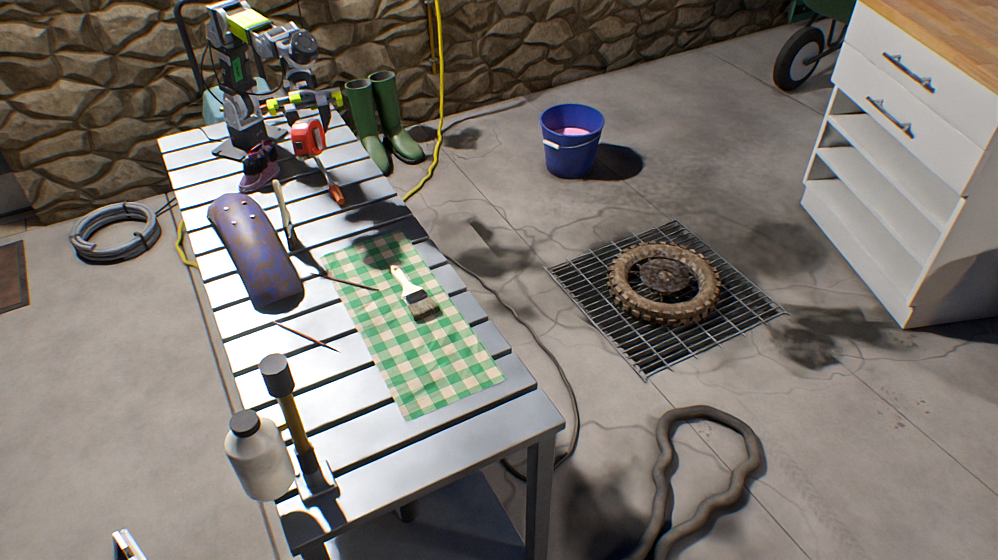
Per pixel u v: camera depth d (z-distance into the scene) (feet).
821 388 7.375
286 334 4.560
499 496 6.488
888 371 7.534
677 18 12.976
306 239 5.297
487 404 4.118
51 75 8.617
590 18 12.027
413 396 4.162
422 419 4.040
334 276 4.974
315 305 4.759
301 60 5.007
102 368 7.722
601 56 12.647
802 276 8.689
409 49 10.741
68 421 7.190
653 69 13.014
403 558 5.346
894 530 6.179
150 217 9.405
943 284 7.564
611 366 7.644
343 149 6.250
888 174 7.805
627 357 7.737
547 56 12.071
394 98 10.488
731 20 13.677
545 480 4.441
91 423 7.168
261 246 4.766
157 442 6.984
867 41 7.767
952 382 7.408
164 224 9.670
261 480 3.315
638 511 6.354
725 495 6.334
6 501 6.512
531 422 4.013
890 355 7.703
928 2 7.366
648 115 11.734
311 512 3.611
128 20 8.665
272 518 6.352
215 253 5.188
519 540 5.441
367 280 4.937
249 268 4.713
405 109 11.343
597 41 12.399
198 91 9.592
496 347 4.449
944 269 7.395
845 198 9.145
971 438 6.882
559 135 9.743
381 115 10.657
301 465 3.547
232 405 7.326
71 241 9.074
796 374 7.520
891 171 7.828
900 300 7.974
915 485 6.507
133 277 8.851
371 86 10.164
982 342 7.826
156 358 7.822
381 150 10.555
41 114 8.822
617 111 11.850
